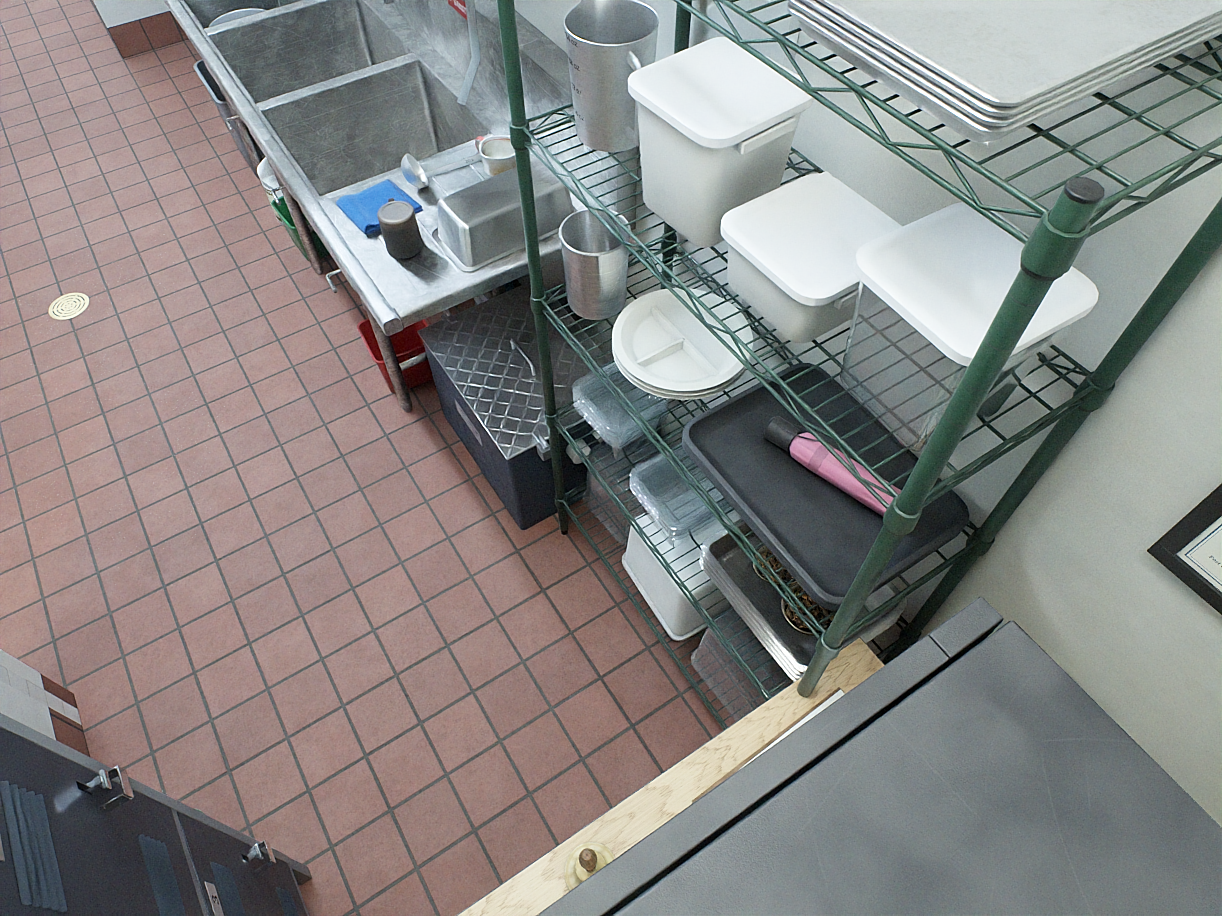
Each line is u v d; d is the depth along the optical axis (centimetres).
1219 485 90.7
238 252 314.5
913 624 156.2
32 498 249.2
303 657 218.2
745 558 163.0
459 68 221.5
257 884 148.5
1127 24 67.2
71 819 97.4
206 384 275.3
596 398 198.6
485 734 205.7
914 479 82.5
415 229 175.1
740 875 34.7
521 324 235.3
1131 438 99.9
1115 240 90.1
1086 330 98.5
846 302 94.8
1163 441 96.4
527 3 182.8
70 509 246.7
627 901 35.7
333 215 188.0
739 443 136.6
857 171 119.1
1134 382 96.1
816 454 129.1
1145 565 106.9
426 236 183.2
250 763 202.3
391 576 232.0
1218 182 78.5
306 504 246.6
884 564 96.2
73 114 372.0
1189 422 92.4
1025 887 34.3
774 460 134.5
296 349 284.2
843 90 68.2
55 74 392.4
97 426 265.3
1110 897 34.0
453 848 190.3
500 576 231.6
